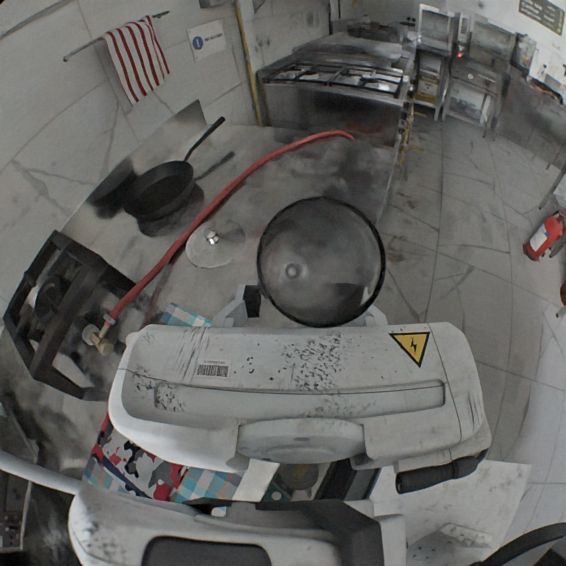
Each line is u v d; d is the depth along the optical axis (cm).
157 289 51.1
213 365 12.5
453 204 163.9
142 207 64.4
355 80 99.0
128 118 57.2
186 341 13.6
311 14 108.8
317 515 5.4
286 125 118.0
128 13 33.9
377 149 66.9
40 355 31.0
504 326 117.7
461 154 194.8
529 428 86.3
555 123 133.9
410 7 152.3
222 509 30.4
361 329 14.0
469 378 10.9
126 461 31.8
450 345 12.6
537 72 125.7
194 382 11.8
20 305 39.9
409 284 137.8
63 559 18.7
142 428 9.0
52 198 45.9
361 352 12.8
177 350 13.2
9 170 31.0
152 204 64.3
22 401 39.7
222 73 81.1
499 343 113.8
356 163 64.0
